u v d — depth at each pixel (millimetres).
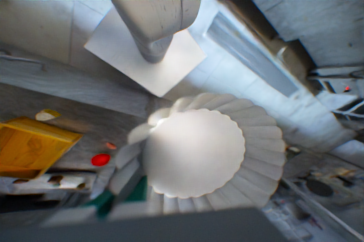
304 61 1221
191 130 100
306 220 2664
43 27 671
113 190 53
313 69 1270
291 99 1588
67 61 796
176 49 373
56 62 645
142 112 398
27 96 247
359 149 3222
